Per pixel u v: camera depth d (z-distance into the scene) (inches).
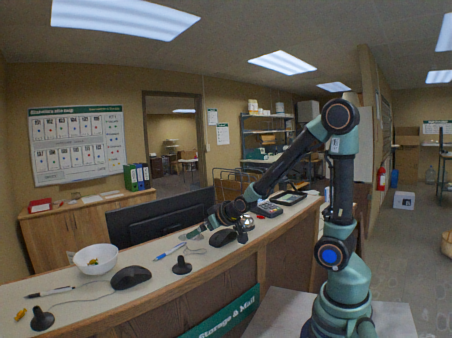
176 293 18.09
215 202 146.09
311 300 22.88
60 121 82.66
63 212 72.00
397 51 85.15
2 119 60.24
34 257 62.78
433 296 44.74
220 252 24.03
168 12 59.25
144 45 82.19
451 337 29.33
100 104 95.60
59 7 43.35
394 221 103.54
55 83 79.70
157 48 87.38
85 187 92.47
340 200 14.11
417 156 157.71
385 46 81.72
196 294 21.20
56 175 82.49
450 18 45.14
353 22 64.49
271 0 55.61
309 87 189.50
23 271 54.53
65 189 85.83
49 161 80.13
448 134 143.72
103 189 98.69
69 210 73.70
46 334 10.35
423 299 45.39
